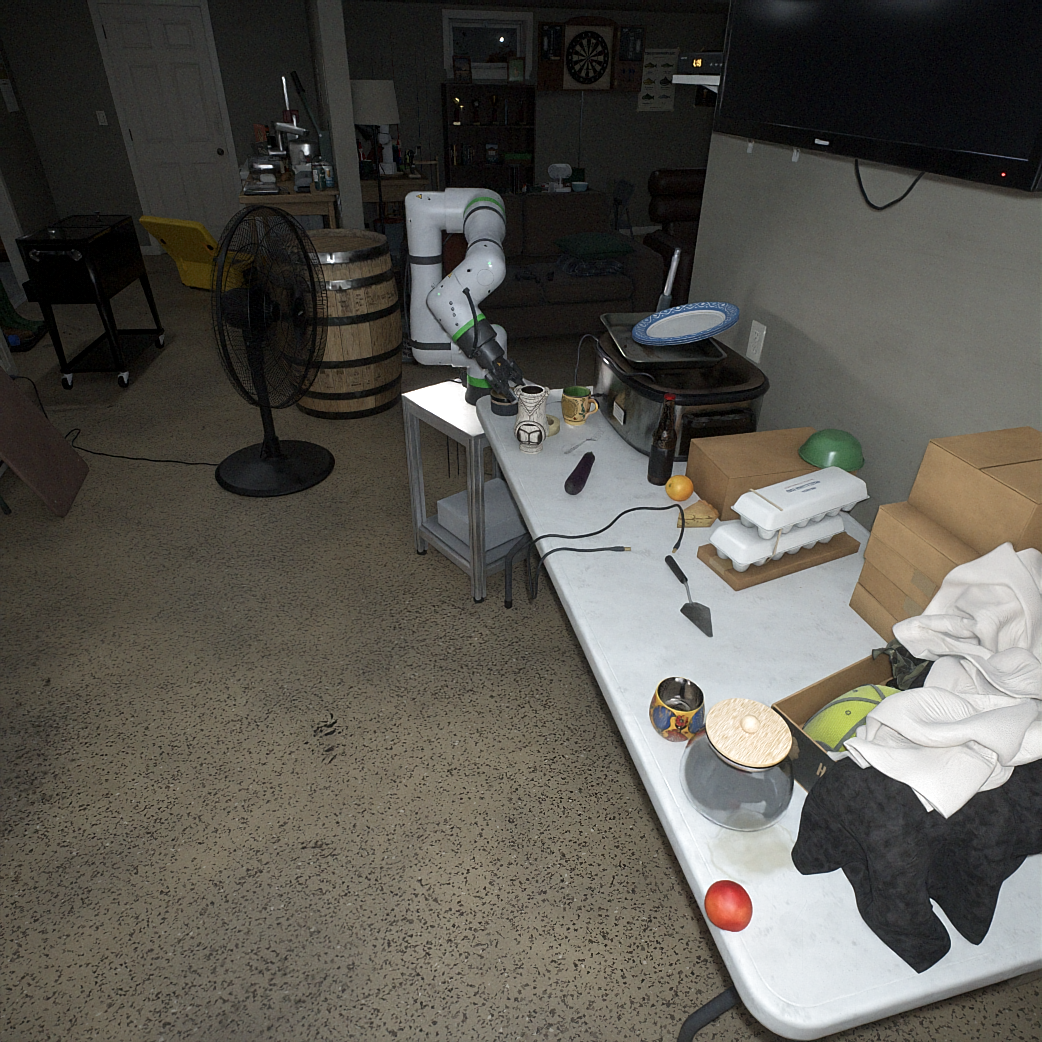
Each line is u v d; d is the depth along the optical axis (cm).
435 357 224.4
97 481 320.9
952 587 111.2
